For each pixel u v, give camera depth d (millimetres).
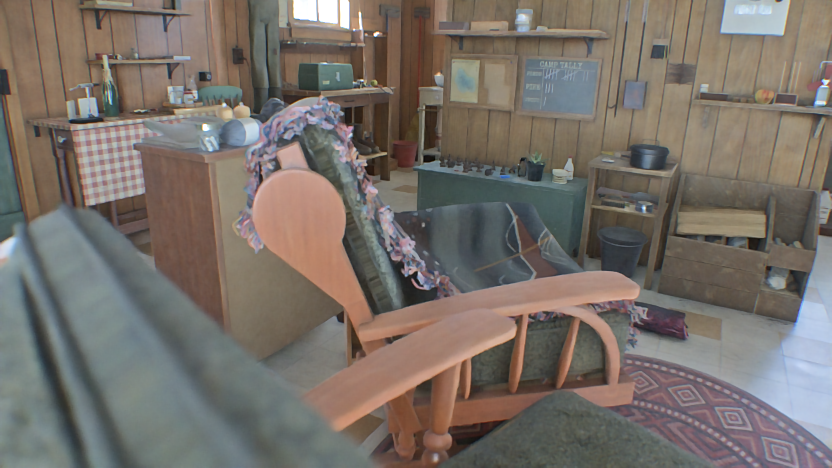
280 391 181
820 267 2986
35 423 177
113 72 2926
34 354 211
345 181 1015
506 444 864
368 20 4833
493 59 3050
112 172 2568
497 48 3032
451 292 1163
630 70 2711
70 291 254
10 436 174
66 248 301
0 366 209
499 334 888
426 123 5529
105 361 198
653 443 851
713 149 2612
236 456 141
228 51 3588
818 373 1917
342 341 2070
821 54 2287
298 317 1915
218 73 3552
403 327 1025
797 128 2408
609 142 2858
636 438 860
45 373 220
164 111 2979
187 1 3243
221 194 1510
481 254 1561
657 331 2170
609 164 2577
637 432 873
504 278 1402
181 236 1602
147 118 2705
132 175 2664
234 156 1521
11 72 2467
